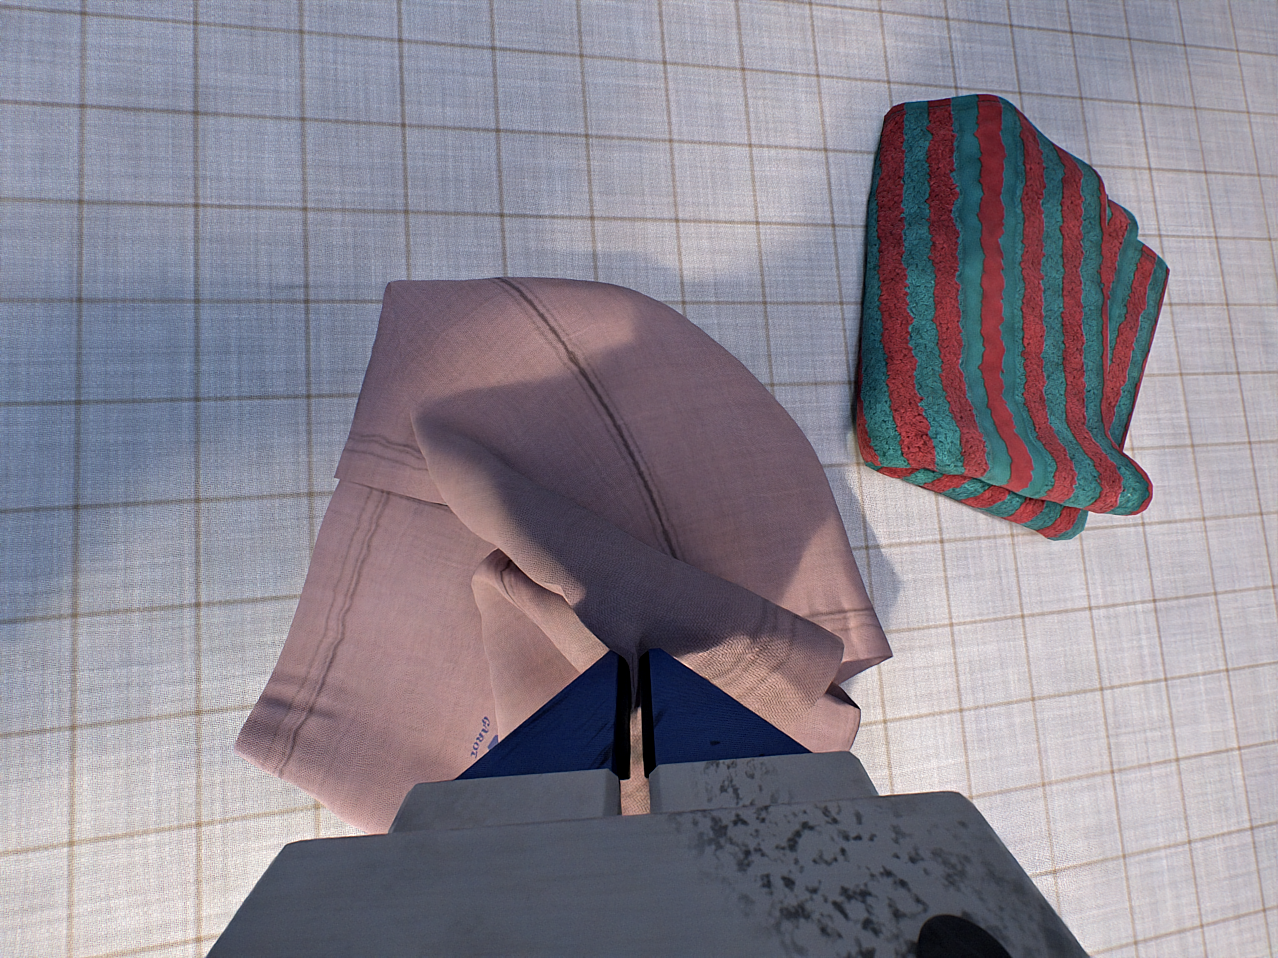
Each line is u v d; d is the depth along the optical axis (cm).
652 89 25.8
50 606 19.7
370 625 21.2
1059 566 27.3
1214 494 29.4
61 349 20.5
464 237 23.6
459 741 21.4
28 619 19.5
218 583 20.7
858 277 26.8
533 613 12.7
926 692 25.4
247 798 20.2
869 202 26.9
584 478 20.0
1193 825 27.2
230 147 22.2
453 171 23.8
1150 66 31.5
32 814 19.0
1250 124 32.4
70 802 19.3
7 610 19.5
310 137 22.8
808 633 11.2
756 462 21.9
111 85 21.7
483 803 6.0
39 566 19.8
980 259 24.3
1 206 20.6
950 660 25.7
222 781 20.1
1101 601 27.5
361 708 20.8
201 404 21.2
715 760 6.5
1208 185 31.4
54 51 21.4
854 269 26.8
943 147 25.5
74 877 19.1
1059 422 24.1
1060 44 30.4
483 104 24.3
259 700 20.0
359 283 22.6
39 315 20.5
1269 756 28.4
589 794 6.0
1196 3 32.6
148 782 19.7
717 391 22.0
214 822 20.0
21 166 20.9
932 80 28.7
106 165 21.4
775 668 10.5
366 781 20.0
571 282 21.6
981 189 24.8
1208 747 27.8
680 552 21.1
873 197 26.6
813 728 21.0
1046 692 26.5
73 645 19.7
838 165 27.2
